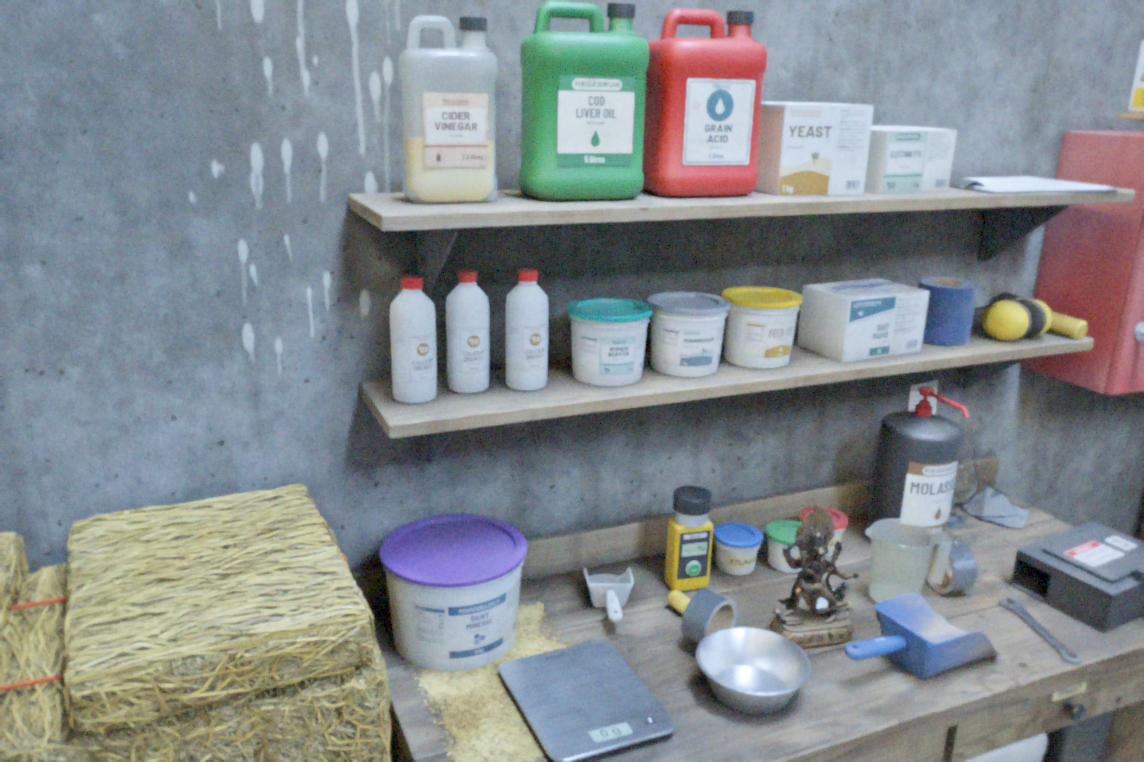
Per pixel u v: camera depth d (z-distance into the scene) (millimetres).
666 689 1481
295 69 1379
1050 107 2008
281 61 1369
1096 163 1976
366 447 1601
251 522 1417
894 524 1906
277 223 1433
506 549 1557
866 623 1678
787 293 1720
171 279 1395
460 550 1550
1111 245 1964
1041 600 1764
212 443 1492
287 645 1140
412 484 1657
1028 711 1625
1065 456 2380
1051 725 1668
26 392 1361
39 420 1379
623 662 1515
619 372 1554
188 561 1290
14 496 1396
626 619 1670
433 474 1668
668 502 1902
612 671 1492
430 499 1680
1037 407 2280
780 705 1422
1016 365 2205
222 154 1373
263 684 1133
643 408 1809
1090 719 2224
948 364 1799
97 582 1233
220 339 1450
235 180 1391
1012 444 2282
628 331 1533
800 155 1568
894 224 1928
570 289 1670
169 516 1426
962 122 1921
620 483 1840
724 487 1951
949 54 1857
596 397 1509
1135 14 2028
